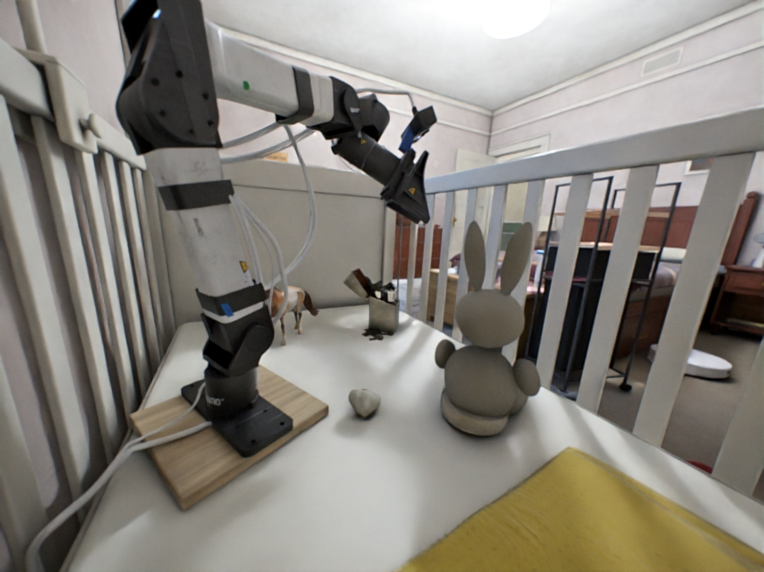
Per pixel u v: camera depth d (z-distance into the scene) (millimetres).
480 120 4618
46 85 319
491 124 4732
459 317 388
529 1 1845
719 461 388
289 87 366
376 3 2505
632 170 446
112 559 239
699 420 1301
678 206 2799
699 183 2710
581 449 378
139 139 289
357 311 938
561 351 1468
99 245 432
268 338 384
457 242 4752
